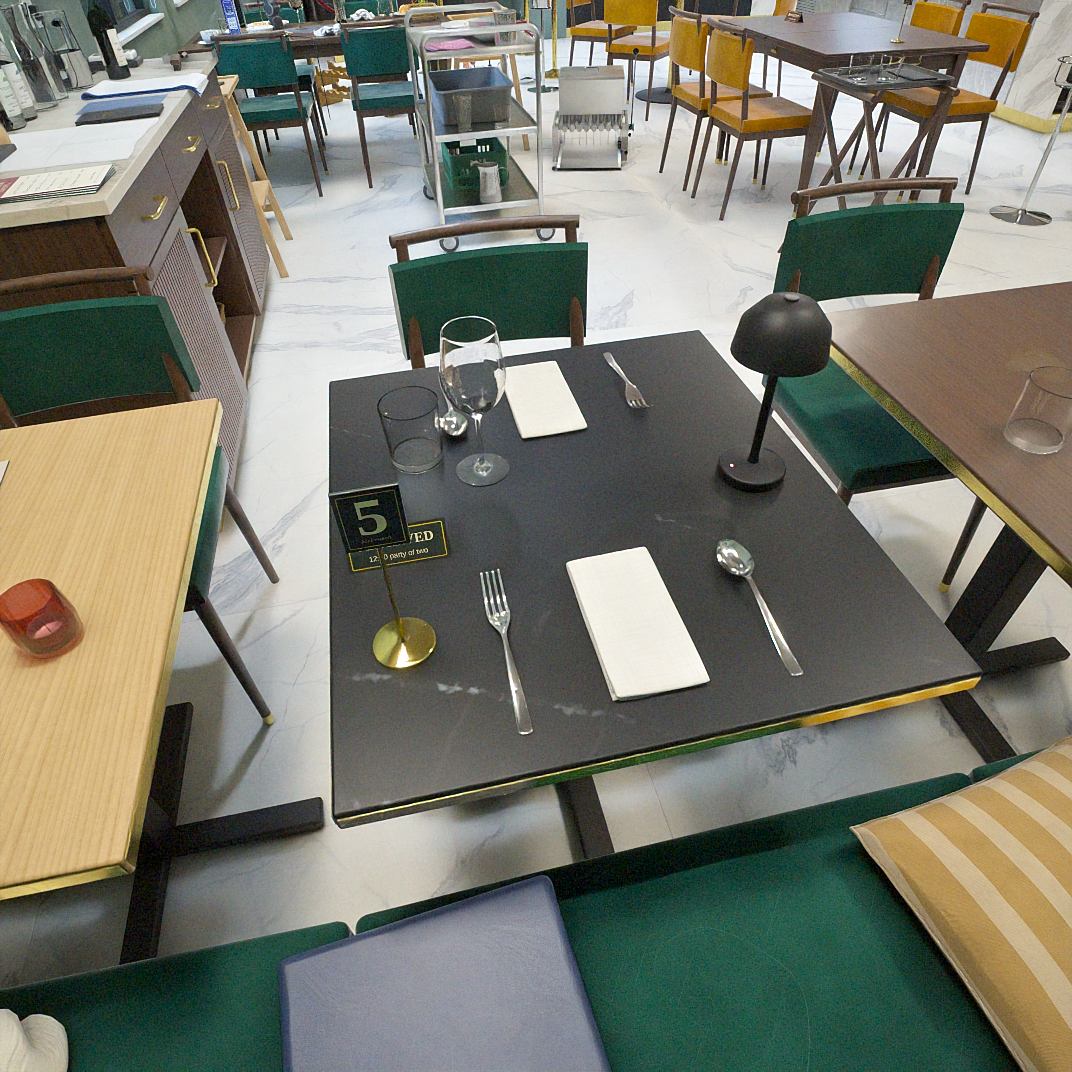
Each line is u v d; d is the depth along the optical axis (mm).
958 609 1371
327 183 4307
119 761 642
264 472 2177
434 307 1397
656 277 3113
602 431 994
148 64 2491
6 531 886
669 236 3460
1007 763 899
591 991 732
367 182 4286
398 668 703
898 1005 710
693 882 809
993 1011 658
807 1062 679
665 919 781
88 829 595
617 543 828
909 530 1883
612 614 741
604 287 3056
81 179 1402
